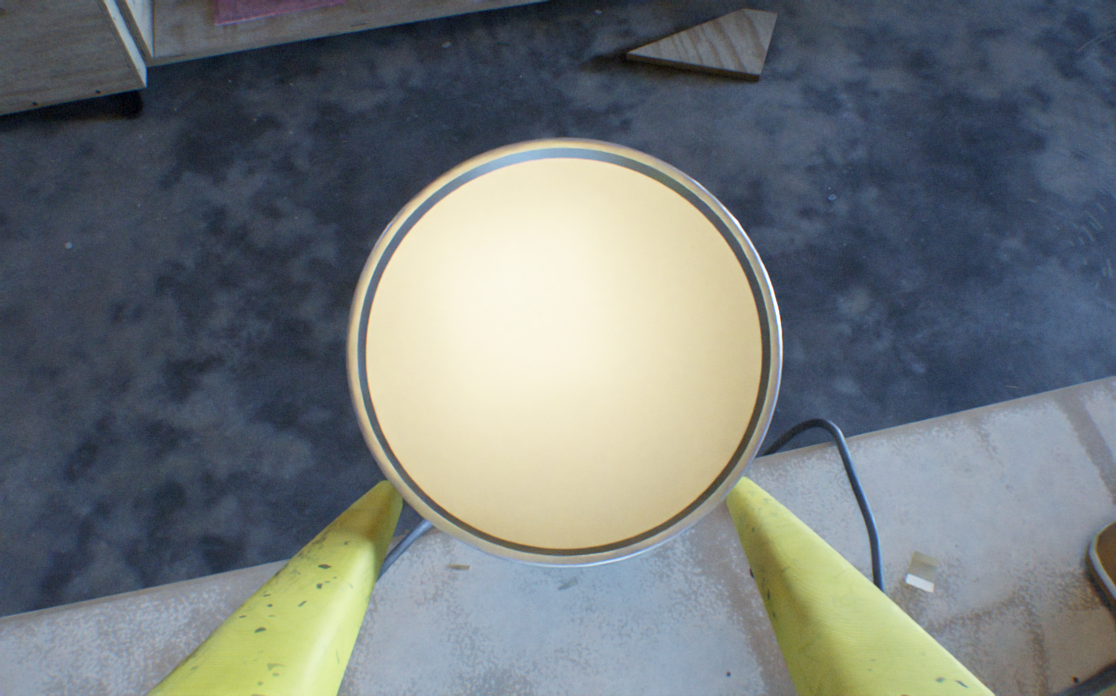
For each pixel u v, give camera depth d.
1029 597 0.445
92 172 1.789
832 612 0.132
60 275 1.673
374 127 1.842
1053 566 0.452
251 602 0.137
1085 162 1.811
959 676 0.115
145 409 1.545
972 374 1.582
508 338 0.168
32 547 1.429
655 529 0.163
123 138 1.830
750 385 0.167
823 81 1.908
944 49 1.958
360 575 0.151
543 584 0.449
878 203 1.757
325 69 1.919
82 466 1.495
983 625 0.439
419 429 0.166
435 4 1.835
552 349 0.168
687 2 2.019
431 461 0.165
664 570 0.452
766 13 1.978
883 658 0.120
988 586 0.448
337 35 1.967
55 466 1.494
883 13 2.009
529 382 0.167
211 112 1.862
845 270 1.683
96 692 0.422
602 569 0.452
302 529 1.447
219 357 1.593
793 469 0.477
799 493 0.471
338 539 0.160
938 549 0.457
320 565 0.149
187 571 1.413
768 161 1.804
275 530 1.446
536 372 0.167
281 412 1.543
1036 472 0.476
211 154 1.809
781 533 0.160
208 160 1.802
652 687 0.426
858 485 0.459
